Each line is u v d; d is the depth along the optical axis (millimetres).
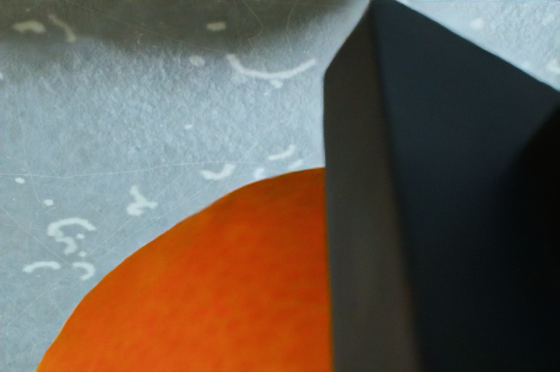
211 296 61
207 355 57
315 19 115
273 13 114
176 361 59
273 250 62
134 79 119
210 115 125
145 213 137
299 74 121
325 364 55
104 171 130
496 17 117
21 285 146
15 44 114
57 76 118
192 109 124
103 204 135
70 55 116
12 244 140
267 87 122
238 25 115
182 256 66
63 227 138
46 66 117
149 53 117
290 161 132
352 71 51
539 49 121
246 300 59
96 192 133
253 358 56
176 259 66
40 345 158
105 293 71
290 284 59
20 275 145
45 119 123
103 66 118
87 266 144
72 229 138
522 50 121
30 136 125
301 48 118
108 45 115
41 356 160
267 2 113
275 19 115
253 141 129
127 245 142
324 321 56
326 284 58
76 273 145
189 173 132
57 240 140
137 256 74
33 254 142
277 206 66
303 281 59
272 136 128
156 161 130
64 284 147
